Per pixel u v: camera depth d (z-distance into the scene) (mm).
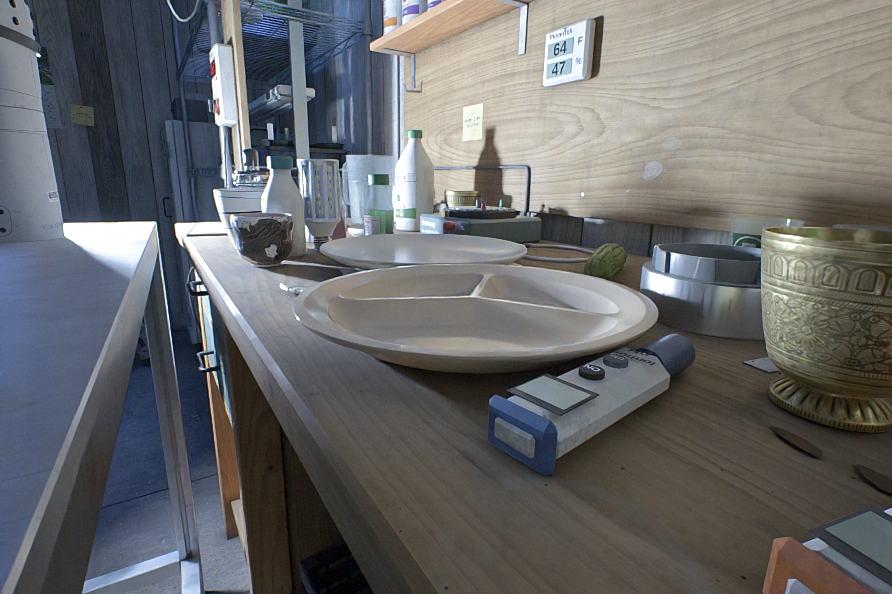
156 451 1676
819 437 208
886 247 180
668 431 211
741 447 199
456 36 1063
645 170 703
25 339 255
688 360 265
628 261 666
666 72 658
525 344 303
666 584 130
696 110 629
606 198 768
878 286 185
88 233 709
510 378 264
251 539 807
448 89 1114
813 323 205
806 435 209
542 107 865
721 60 595
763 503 164
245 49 1723
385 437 201
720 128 606
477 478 175
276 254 562
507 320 338
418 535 146
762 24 553
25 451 153
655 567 136
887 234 236
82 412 181
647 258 696
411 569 136
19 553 112
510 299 418
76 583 155
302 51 1335
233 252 681
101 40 2472
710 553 141
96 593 961
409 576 135
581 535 148
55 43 2377
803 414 221
